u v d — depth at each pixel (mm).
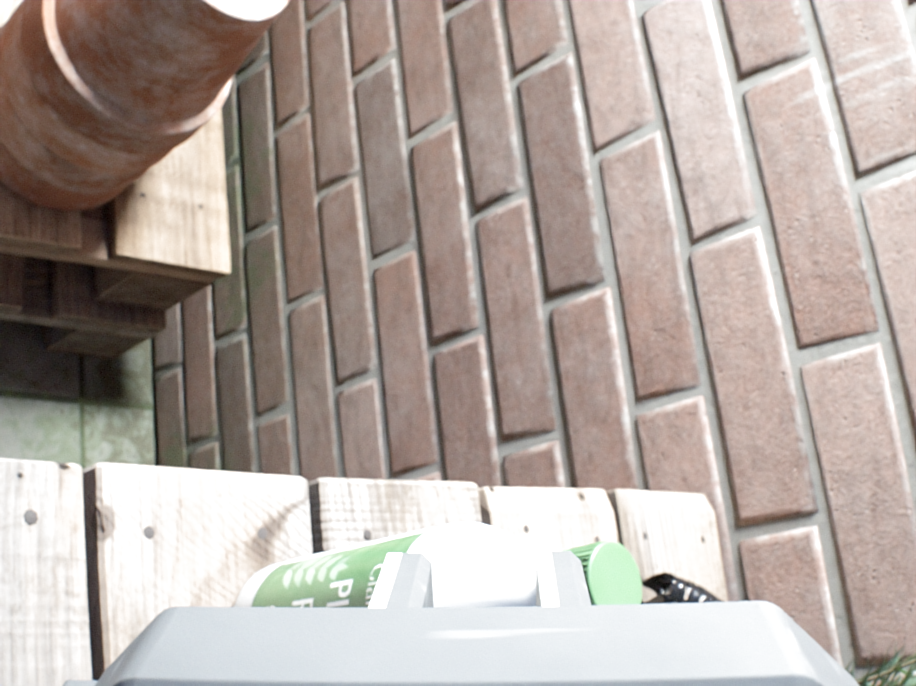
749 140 843
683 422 856
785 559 779
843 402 762
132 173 1062
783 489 787
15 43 954
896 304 740
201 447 1355
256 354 1286
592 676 139
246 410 1288
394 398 1103
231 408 1311
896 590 716
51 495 458
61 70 917
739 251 837
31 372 1332
